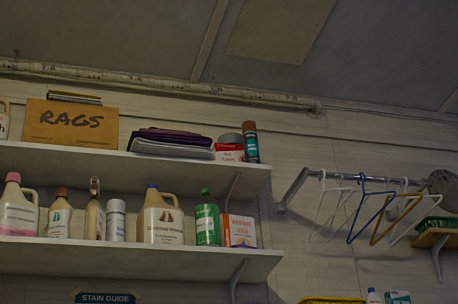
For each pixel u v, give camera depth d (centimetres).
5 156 215.4
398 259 260.0
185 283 228.0
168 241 214.0
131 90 268.8
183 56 264.7
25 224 204.1
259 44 261.3
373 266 254.7
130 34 251.8
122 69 268.3
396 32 262.8
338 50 269.1
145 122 261.8
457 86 296.2
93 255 205.2
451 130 310.9
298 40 261.1
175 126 265.0
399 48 271.1
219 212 248.2
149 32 251.7
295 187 241.4
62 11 239.1
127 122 259.2
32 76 258.4
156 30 251.1
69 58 260.3
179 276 224.6
